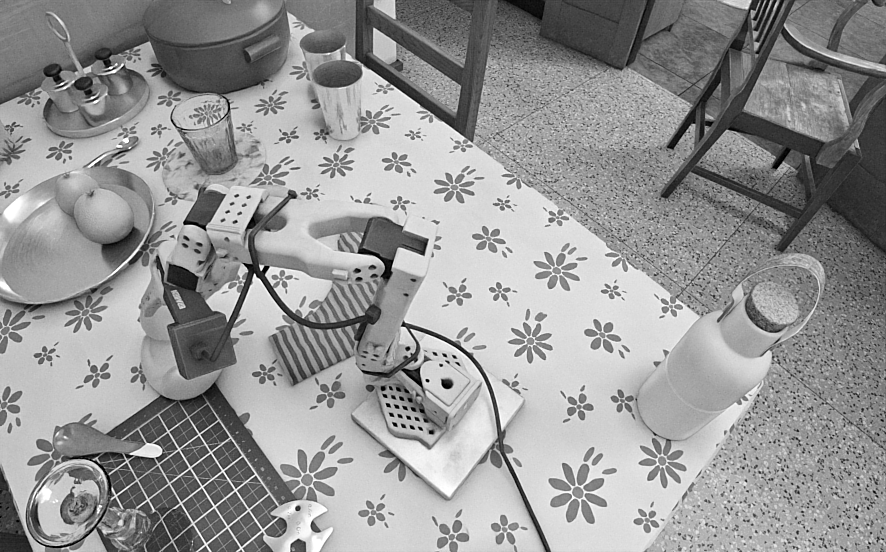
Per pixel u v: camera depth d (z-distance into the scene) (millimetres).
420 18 2512
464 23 2504
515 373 591
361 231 389
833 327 1566
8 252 645
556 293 658
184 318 377
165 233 681
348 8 1272
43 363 559
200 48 777
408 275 351
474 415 545
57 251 651
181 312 381
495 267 677
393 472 519
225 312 615
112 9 888
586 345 617
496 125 2040
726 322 431
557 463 533
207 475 501
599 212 1795
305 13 1195
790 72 1620
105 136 791
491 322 629
